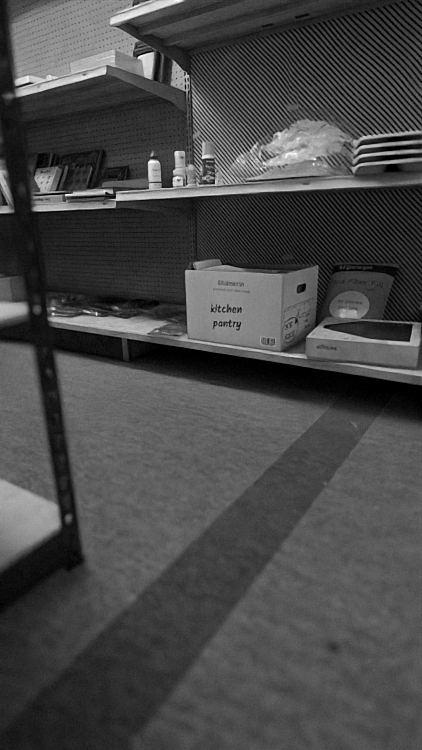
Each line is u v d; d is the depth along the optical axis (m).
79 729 0.568
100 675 0.634
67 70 2.389
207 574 0.809
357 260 1.860
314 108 1.784
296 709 0.584
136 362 2.018
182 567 0.827
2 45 0.574
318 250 1.935
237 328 1.586
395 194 1.714
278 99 1.848
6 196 2.164
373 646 0.666
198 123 2.069
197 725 0.569
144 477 1.118
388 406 1.491
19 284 2.578
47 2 2.334
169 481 1.098
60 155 2.587
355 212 1.812
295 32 1.742
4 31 0.574
